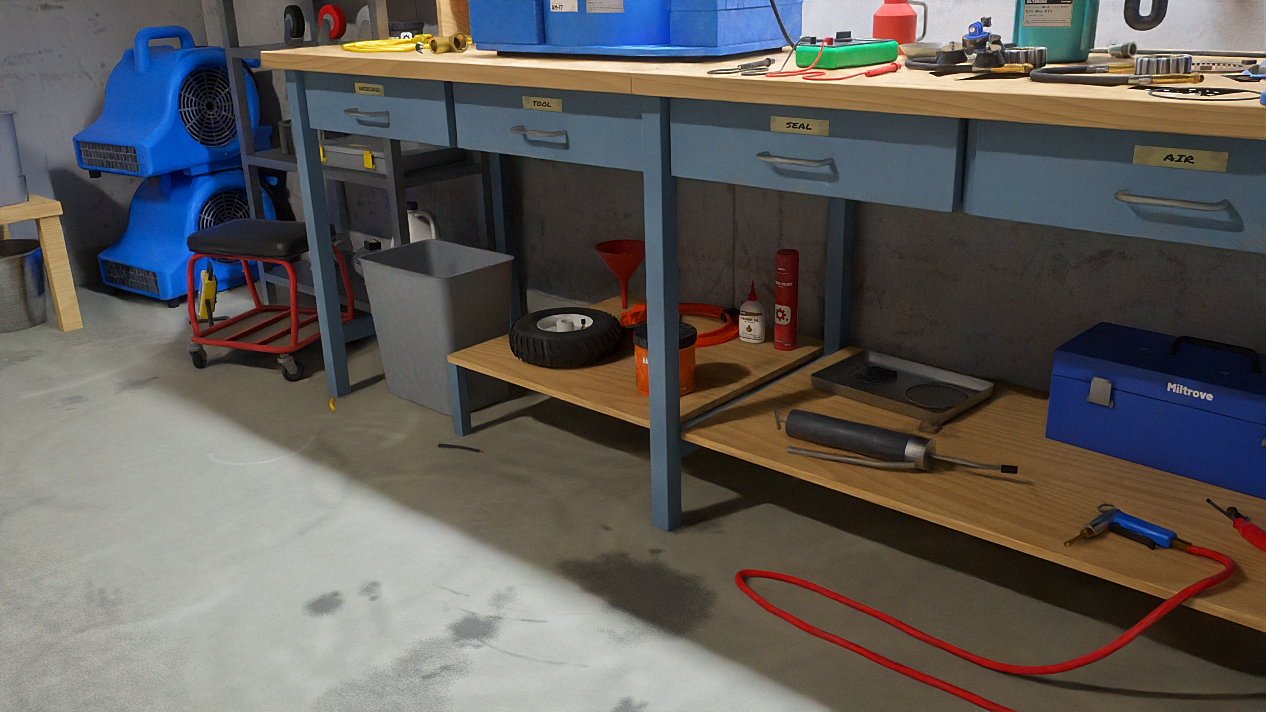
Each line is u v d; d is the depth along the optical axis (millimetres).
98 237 4048
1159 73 1475
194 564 2090
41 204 3359
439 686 1712
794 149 1731
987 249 2283
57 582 2042
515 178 3220
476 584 1993
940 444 2019
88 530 2232
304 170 2685
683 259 2863
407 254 2900
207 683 1736
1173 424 1853
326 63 2412
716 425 2131
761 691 1677
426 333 2681
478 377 2749
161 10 4047
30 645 1850
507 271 2724
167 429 2720
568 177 3068
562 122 2063
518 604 1926
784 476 2374
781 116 1730
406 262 2901
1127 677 1684
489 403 2805
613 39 2026
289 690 1713
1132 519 1688
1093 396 1930
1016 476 1887
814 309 2624
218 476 2455
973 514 1763
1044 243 2197
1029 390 2255
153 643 1845
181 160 3628
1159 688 1657
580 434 2618
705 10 1914
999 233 2255
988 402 2201
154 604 1960
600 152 2018
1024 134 1476
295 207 4104
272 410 2819
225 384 3009
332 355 2847
